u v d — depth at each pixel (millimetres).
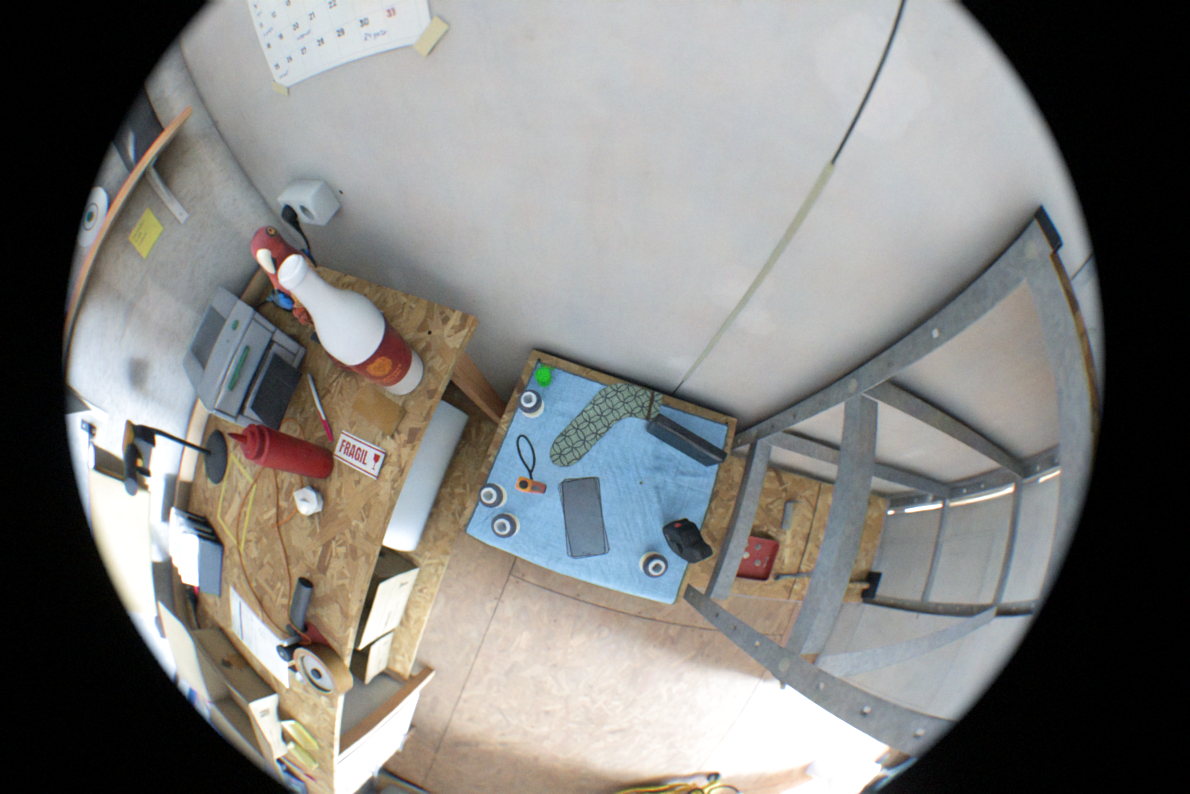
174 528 231
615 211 305
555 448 601
